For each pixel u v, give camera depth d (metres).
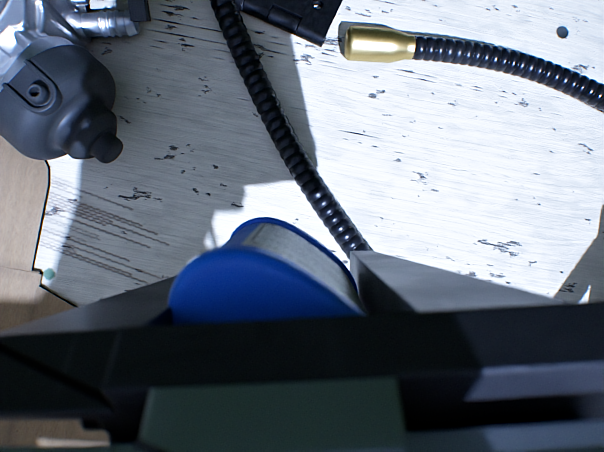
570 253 0.257
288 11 0.244
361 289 0.116
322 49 0.252
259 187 0.247
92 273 0.240
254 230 0.099
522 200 0.256
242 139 0.248
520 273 0.254
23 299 0.235
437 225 0.253
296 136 0.240
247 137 0.248
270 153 0.248
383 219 0.251
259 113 0.240
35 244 0.236
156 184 0.244
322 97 0.251
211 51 0.249
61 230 0.240
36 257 0.239
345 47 0.246
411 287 0.069
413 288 0.068
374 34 0.236
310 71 0.251
